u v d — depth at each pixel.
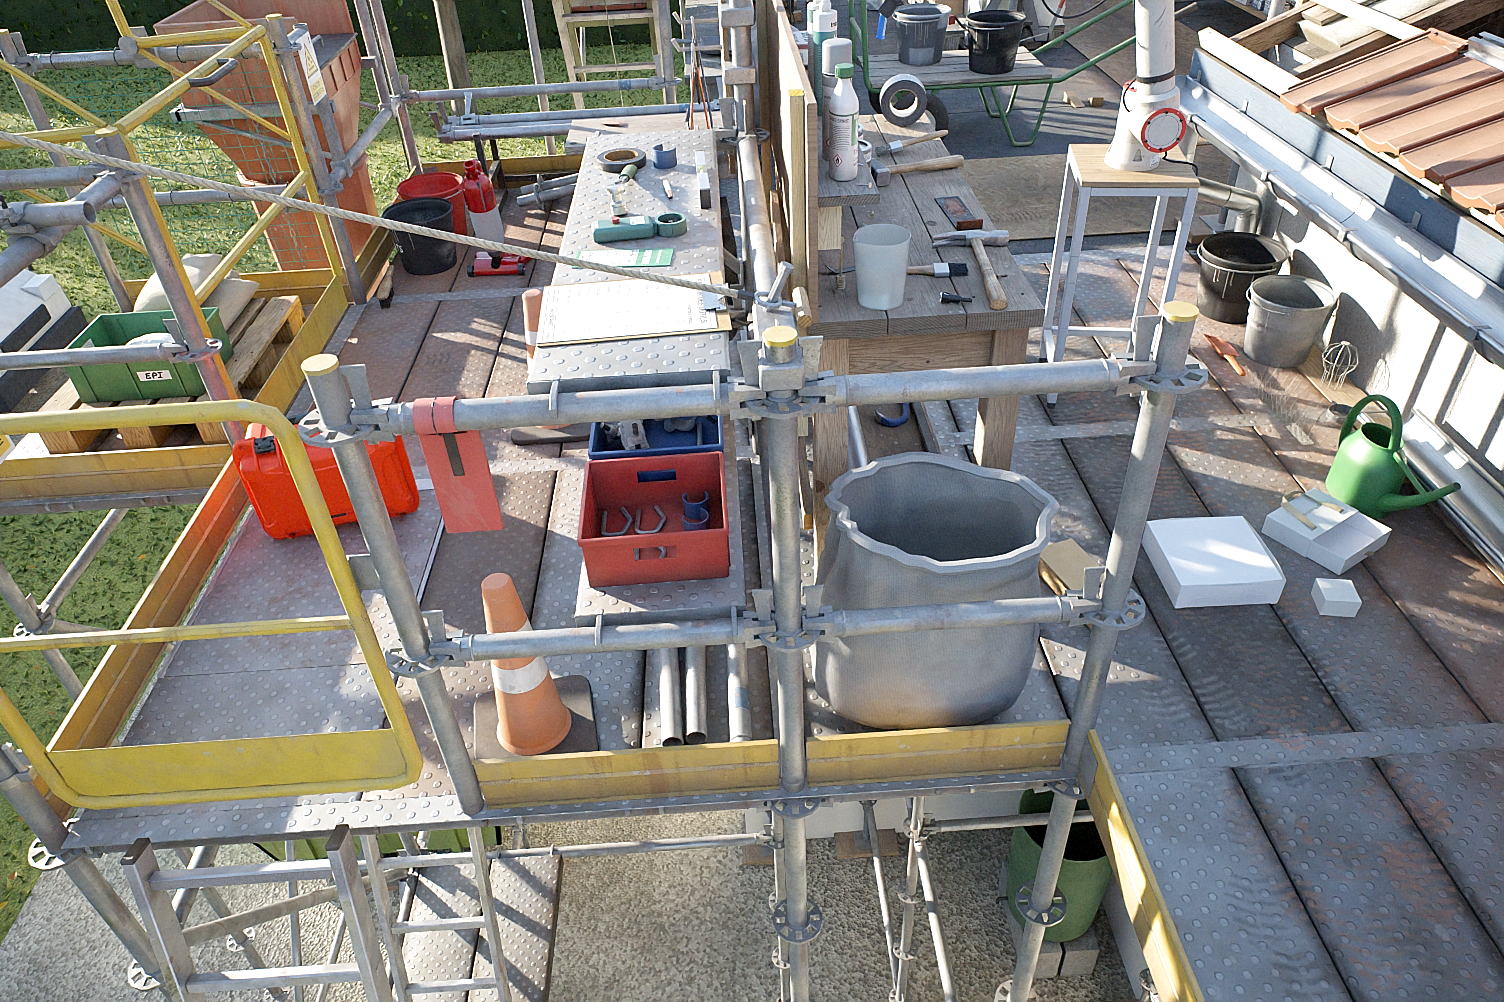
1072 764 2.126
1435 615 2.463
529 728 2.184
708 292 1.758
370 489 1.613
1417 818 2.023
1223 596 2.491
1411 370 3.060
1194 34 6.842
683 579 1.926
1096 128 5.423
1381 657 2.363
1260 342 3.389
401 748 1.996
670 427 2.322
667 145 2.423
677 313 1.713
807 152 1.788
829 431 2.192
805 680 2.381
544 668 2.159
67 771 2.005
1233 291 3.574
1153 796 2.088
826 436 2.200
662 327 1.676
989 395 1.559
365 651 1.828
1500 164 2.397
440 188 4.609
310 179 3.702
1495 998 1.738
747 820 6.468
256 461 2.686
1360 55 3.237
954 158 2.622
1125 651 2.412
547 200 4.783
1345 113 2.840
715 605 1.871
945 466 2.156
